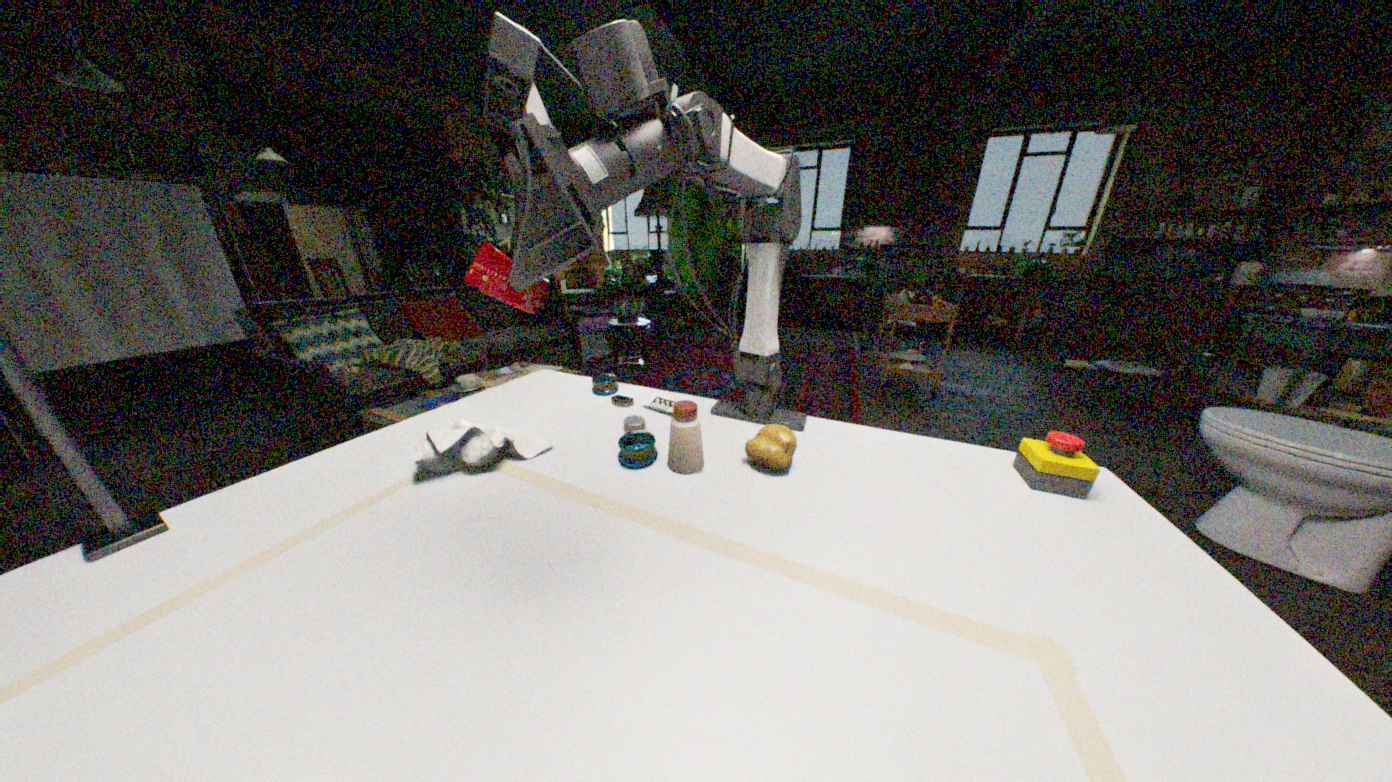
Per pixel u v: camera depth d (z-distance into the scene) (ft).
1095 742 0.730
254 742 0.704
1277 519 3.780
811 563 1.216
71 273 5.773
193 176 10.022
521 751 0.725
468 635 0.958
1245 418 4.028
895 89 15.590
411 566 1.171
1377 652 2.852
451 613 1.018
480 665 0.886
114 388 8.915
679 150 1.092
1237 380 10.494
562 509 1.465
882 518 1.430
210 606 0.991
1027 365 11.838
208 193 10.365
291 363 4.802
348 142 19.841
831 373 10.715
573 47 0.868
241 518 1.350
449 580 1.125
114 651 0.844
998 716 0.787
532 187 0.830
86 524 4.206
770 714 0.800
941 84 14.935
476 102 17.754
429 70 14.481
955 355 12.989
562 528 1.361
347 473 1.668
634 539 1.314
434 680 0.848
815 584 1.135
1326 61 10.645
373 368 5.823
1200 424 4.304
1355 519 3.409
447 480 1.637
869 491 1.598
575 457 1.849
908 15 11.088
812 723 0.783
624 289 9.366
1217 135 12.289
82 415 7.277
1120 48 12.104
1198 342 9.762
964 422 7.598
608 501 1.517
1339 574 3.492
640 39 0.948
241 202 18.719
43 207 5.391
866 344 14.508
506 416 2.310
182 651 0.864
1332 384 9.694
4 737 0.641
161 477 5.257
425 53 13.214
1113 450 6.452
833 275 18.497
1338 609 3.282
